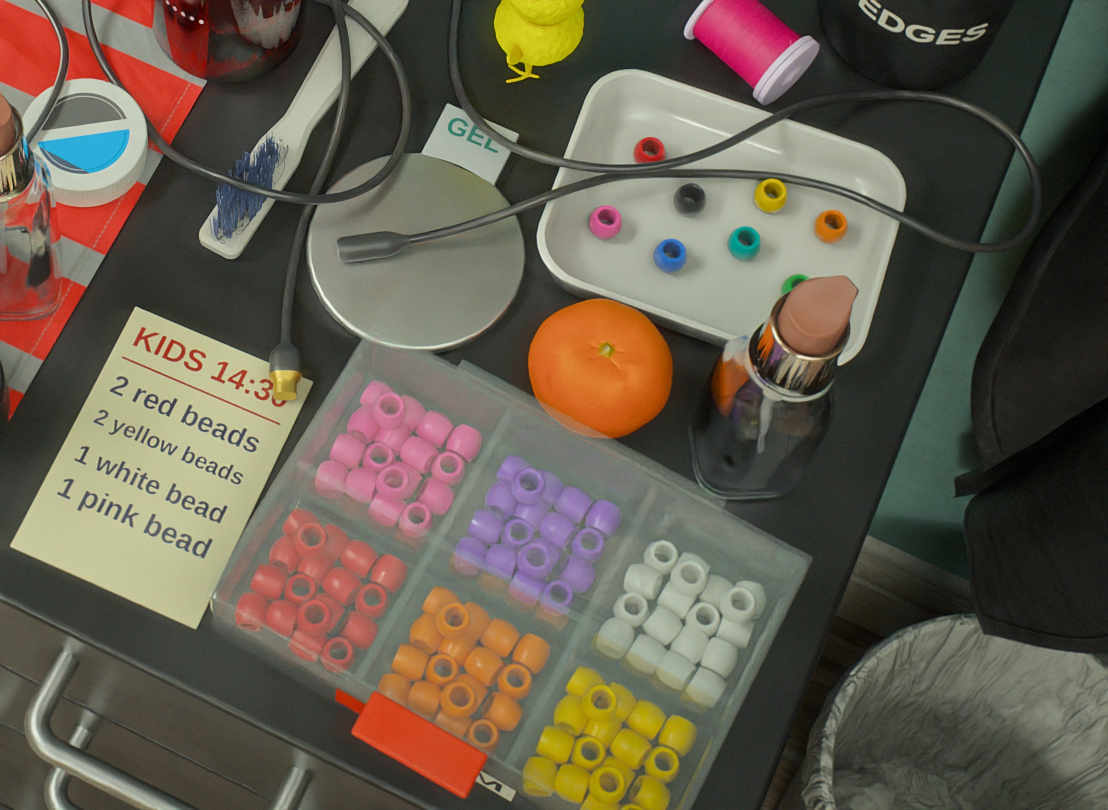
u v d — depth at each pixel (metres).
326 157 0.973
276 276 0.953
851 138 0.990
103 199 0.959
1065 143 1.193
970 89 1.003
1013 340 1.165
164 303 0.946
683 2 1.019
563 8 0.943
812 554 0.904
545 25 0.961
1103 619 1.305
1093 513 1.250
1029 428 1.226
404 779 0.860
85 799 1.189
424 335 0.936
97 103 0.966
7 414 0.915
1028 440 1.253
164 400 0.925
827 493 0.916
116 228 0.960
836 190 0.956
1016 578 1.378
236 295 0.949
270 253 0.958
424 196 0.965
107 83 0.971
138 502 0.905
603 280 0.953
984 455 1.269
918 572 1.673
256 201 0.946
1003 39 1.015
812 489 0.916
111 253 0.956
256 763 0.953
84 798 1.188
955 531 1.612
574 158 0.963
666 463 0.920
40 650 0.963
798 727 1.749
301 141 0.974
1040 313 1.140
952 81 0.998
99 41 1.001
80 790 1.175
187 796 1.069
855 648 1.779
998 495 1.390
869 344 0.946
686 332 0.936
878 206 0.948
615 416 0.899
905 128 0.993
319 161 0.978
